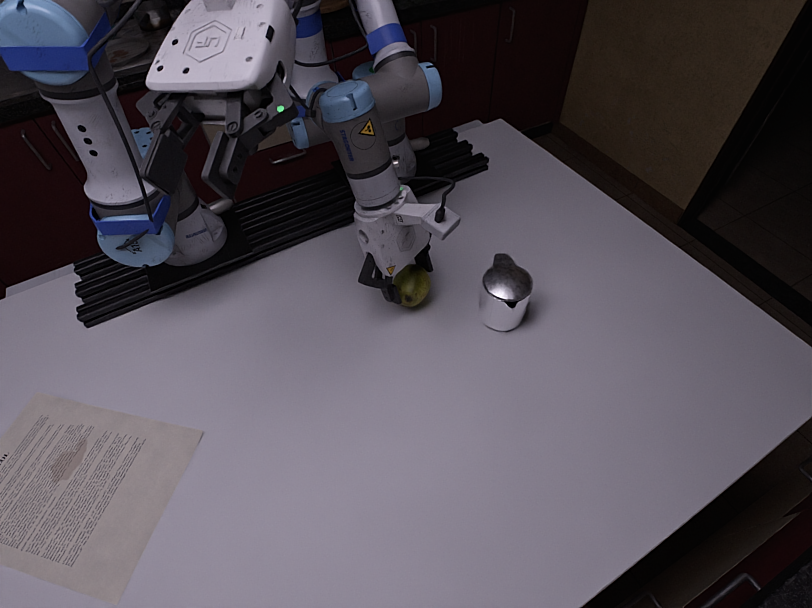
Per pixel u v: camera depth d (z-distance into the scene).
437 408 0.601
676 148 1.890
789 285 1.785
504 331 0.677
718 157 1.738
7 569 0.492
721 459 0.541
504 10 1.821
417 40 1.742
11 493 0.547
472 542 0.496
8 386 0.648
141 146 0.612
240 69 0.305
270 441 0.581
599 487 0.527
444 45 1.812
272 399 0.619
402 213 0.548
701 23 1.593
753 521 0.995
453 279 0.748
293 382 0.635
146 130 0.640
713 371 0.618
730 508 1.268
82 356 0.678
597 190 0.884
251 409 0.611
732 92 1.592
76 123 0.448
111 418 0.609
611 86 2.070
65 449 0.582
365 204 0.553
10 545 0.508
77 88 0.420
